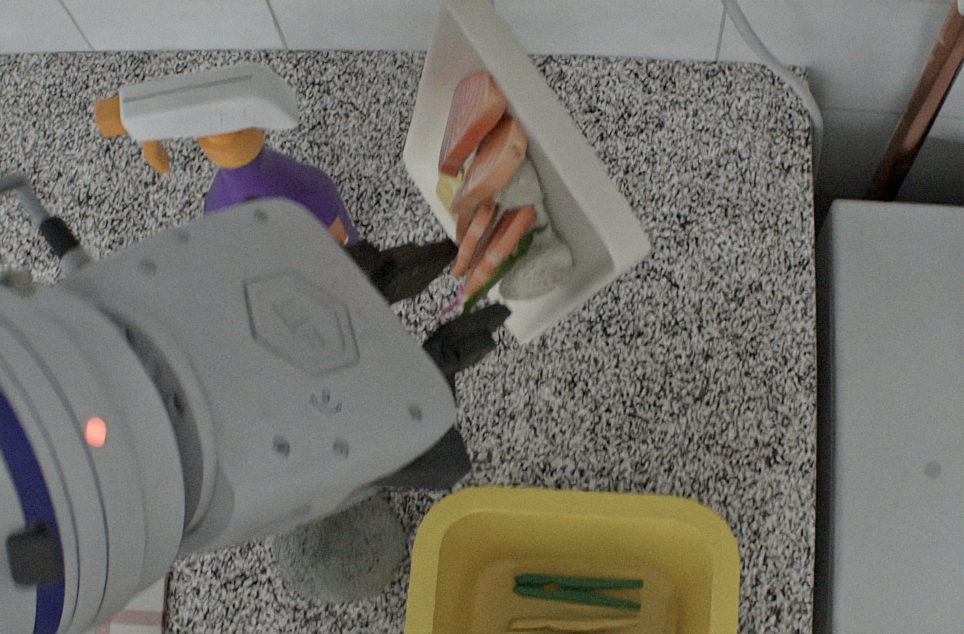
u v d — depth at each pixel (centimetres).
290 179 68.6
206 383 33.0
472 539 67.7
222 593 72.6
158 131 60.2
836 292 80.5
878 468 75.8
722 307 76.4
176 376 31.3
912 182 97.2
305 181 69.8
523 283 44.8
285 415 34.1
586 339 76.4
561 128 37.9
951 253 80.6
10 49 88.0
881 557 73.8
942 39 68.1
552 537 67.9
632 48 82.5
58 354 27.6
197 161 83.4
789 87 81.6
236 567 73.1
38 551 24.7
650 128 81.3
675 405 74.4
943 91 72.5
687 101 81.8
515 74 38.0
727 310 76.3
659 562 69.9
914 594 72.7
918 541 73.9
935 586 72.8
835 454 76.9
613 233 37.6
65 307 29.5
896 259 80.8
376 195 81.2
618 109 82.0
